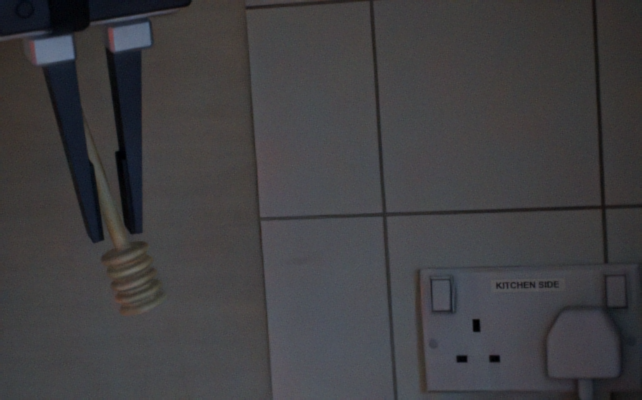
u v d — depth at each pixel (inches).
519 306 39.14
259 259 42.04
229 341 42.54
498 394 40.43
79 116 22.14
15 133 43.48
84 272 43.42
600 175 39.10
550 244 39.62
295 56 40.80
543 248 39.68
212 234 42.31
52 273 43.68
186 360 42.93
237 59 41.55
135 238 42.91
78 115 22.13
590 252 39.38
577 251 39.47
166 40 42.01
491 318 39.36
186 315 42.78
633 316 38.43
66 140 22.19
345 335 41.32
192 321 42.75
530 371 39.26
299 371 41.78
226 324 42.50
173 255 42.67
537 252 39.74
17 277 43.98
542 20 39.03
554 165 39.37
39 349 44.06
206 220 42.30
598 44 38.74
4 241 43.95
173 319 42.89
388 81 40.23
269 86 41.08
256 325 42.28
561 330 38.09
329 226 41.09
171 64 42.05
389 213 40.63
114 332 43.40
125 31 21.87
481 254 40.12
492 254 40.04
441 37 39.74
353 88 40.49
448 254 40.34
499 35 39.35
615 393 39.63
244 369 42.52
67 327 43.75
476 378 39.64
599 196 39.16
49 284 43.74
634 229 39.03
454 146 39.98
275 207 41.42
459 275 39.45
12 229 43.84
